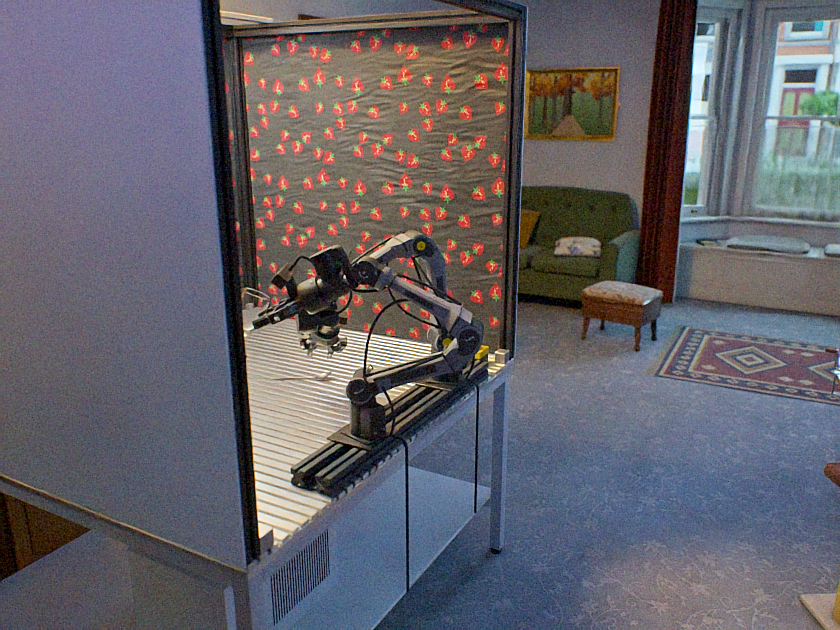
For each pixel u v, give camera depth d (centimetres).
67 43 117.0
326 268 157.9
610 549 256.9
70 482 148.9
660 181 549.8
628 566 247.3
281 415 192.2
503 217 222.1
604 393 396.5
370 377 164.3
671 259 562.5
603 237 571.3
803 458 323.1
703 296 587.1
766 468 314.2
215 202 110.3
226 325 116.0
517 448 332.8
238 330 118.8
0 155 133.0
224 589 160.2
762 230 591.7
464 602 229.4
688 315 544.3
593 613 224.4
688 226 590.0
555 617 222.6
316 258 157.5
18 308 142.4
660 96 535.4
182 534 134.7
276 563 138.3
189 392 123.7
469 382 210.8
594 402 384.5
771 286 561.2
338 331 192.9
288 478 159.7
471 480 304.4
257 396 204.8
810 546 258.4
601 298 470.4
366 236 253.2
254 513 128.8
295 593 184.7
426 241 188.1
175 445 129.2
